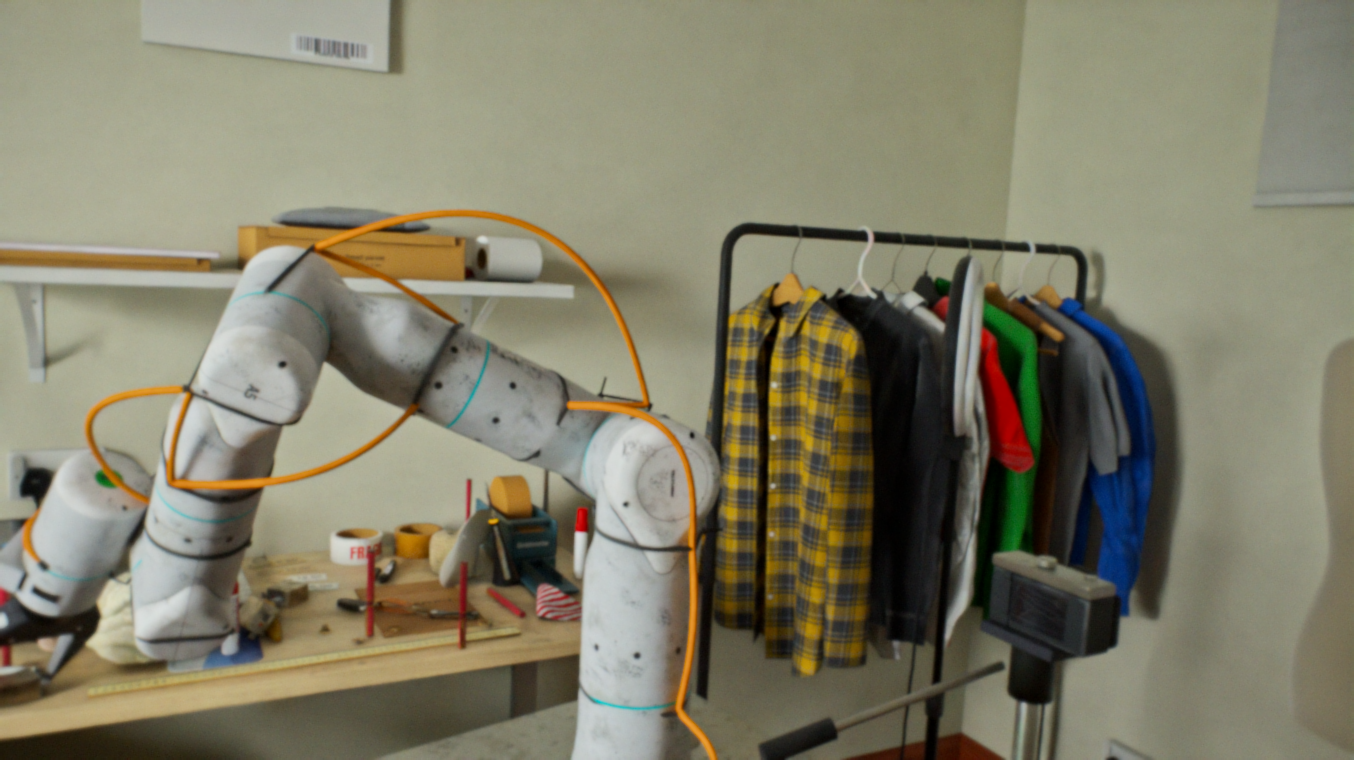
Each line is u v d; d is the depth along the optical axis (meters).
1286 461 2.073
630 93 2.191
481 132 2.053
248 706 1.989
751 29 2.307
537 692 2.275
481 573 1.901
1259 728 2.129
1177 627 2.298
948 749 2.877
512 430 1.043
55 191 1.730
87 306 1.774
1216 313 2.206
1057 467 2.208
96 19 1.725
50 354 1.758
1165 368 2.318
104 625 1.367
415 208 2.012
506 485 1.988
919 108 2.557
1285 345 2.072
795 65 2.373
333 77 1.911
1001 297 2.249
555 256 2.161
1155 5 2.332
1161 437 2.329
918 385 1.930
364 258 1.709
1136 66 2.378
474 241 2.076
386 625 1.607
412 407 1.004
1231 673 2.184
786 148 2.391
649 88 2.210
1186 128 2.265
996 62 2.653
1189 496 2.268
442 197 2.034
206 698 1.361
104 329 1.790
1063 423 2.189
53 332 1.755
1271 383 2.099
